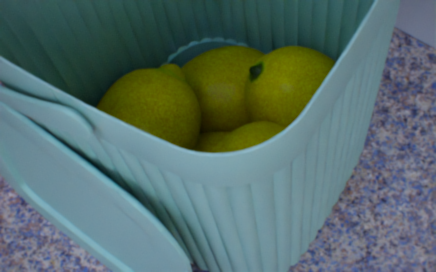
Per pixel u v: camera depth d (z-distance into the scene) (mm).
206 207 466
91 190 541
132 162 452
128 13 629
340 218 680
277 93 606
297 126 390
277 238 543
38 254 692
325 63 616
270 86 608
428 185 684
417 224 672
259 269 596
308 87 604
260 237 523
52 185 608
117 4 609
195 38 714
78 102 401
